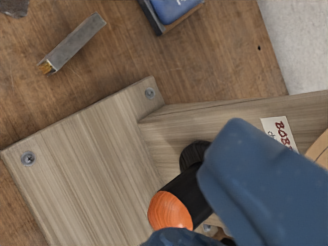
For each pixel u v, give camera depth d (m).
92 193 0.435
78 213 0.423
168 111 0.462
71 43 0.406
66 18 0.452
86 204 0.430
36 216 0.395
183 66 0.563
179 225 0.344
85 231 0.426
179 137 0.427
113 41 0.490
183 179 0.369
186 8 0.531
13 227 0.395
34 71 0.422
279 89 0.711
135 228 0.468
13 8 0.413
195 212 0.350
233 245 0.504
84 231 0.425
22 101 0.412
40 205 0.397
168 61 0.546
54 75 0.437
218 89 0.607
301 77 0.724
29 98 0.417
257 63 0.675
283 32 0.709
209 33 0.604
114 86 0.486
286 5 0.681
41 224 0.397
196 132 0.401
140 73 0.513
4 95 0.400
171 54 0.550
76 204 0.422
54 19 0.442
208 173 0.052
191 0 0.537
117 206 0.454
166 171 0.479
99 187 0.441
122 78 0.494
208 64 0.597
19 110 0.409
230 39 0.635
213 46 0.607
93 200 0.435
